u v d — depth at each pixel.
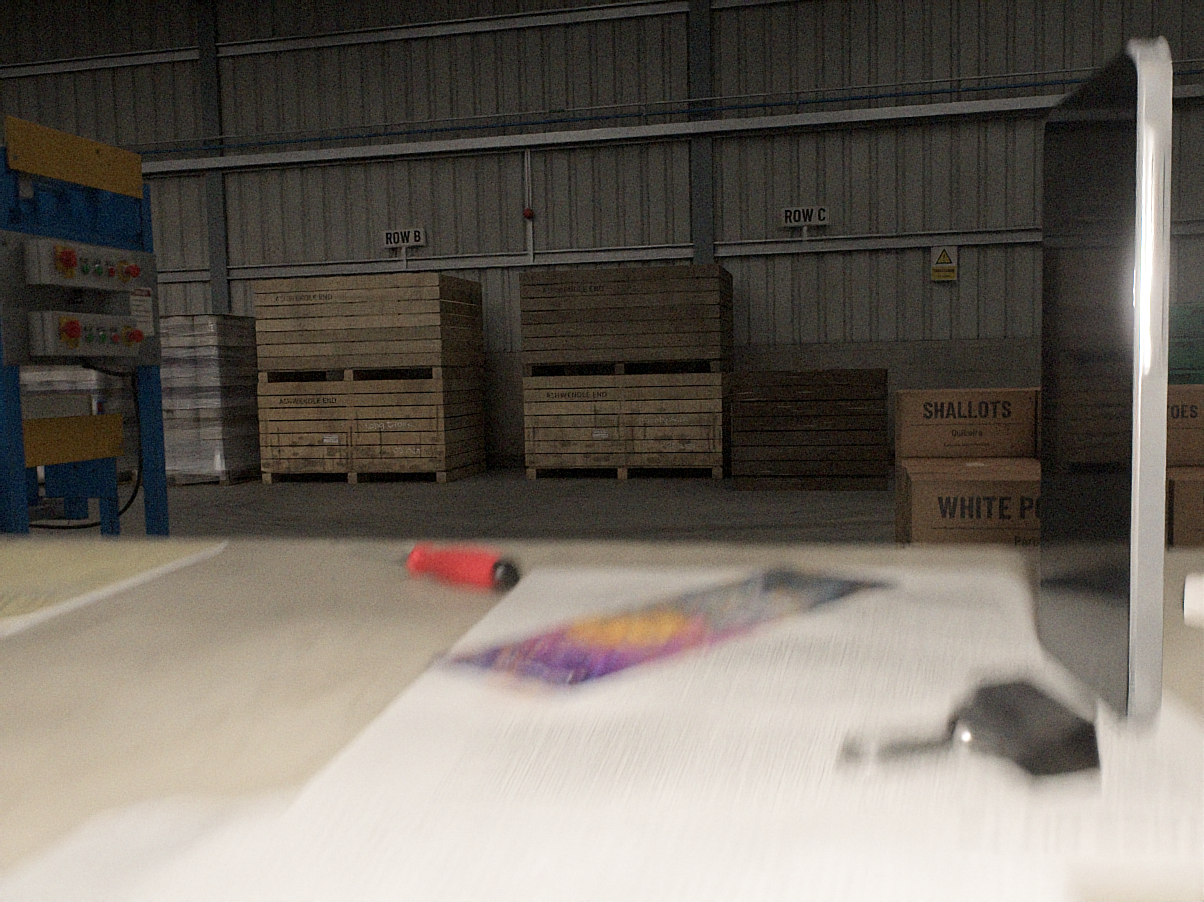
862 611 0.408
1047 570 0.327
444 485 9.822
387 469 10.107
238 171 12.035
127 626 0.420
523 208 11.417
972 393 3.301
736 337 11.028
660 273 9.747
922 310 10.613
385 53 11.623
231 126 12.054
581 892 0.170
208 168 12.031
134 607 0.454
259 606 0.450
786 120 10.583
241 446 10.686
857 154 10.624
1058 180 0.310
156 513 3.327
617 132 10.954
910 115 10.330
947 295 10.549
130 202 3.219
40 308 2.841
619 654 0.352
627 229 11.181
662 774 0.249
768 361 10.918
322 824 0.197
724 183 10.927
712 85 10.876
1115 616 0.269
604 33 11.066
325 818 0.199
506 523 7.251
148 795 0.248
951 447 3.327
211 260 12.170
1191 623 0.384
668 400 9.824
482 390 11.087
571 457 10.067
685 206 11.031
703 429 9.776
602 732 0.279
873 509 7.504
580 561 0.538
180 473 10.342
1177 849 0.205
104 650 0.383
